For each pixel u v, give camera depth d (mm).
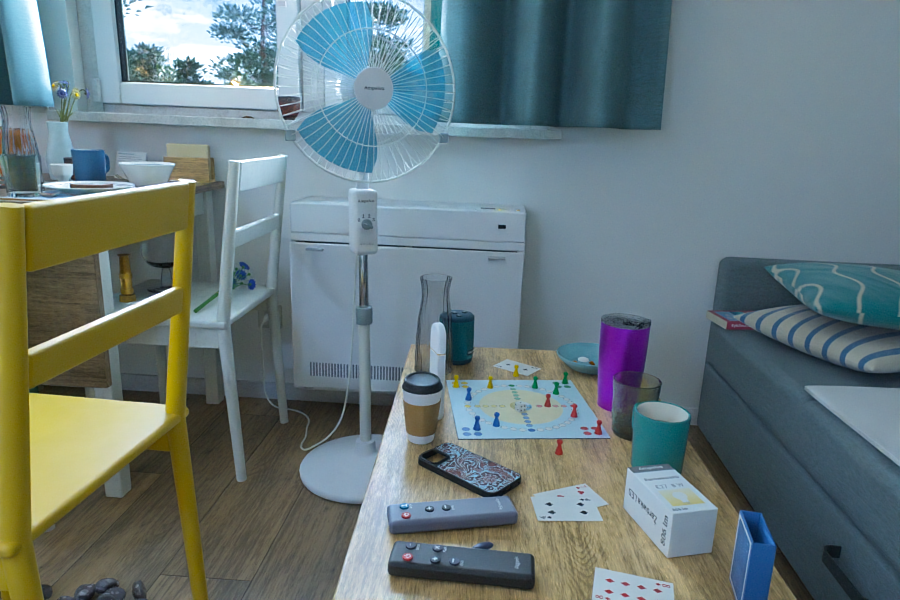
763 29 1909
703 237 2070
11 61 1832
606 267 2115
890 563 1091
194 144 2040
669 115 1986
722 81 1952
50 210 735
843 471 1230
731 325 1867
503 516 848
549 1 1703
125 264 1769
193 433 2033
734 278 1995
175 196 990
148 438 1048
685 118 1985
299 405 2258
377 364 2029
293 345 2033
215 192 2145
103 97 2126
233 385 1705
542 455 1047
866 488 1155
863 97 1936
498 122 1939
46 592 1314
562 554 805
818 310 1468
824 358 1562
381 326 1997
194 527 1192
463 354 1422
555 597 731
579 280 2132
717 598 740
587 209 2073
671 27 1925
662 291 2122
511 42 1862
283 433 2052
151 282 2012
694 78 1955
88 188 1546
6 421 744
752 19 1905
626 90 1869
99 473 938
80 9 2080
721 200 2037
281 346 2067
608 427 1155
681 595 743
